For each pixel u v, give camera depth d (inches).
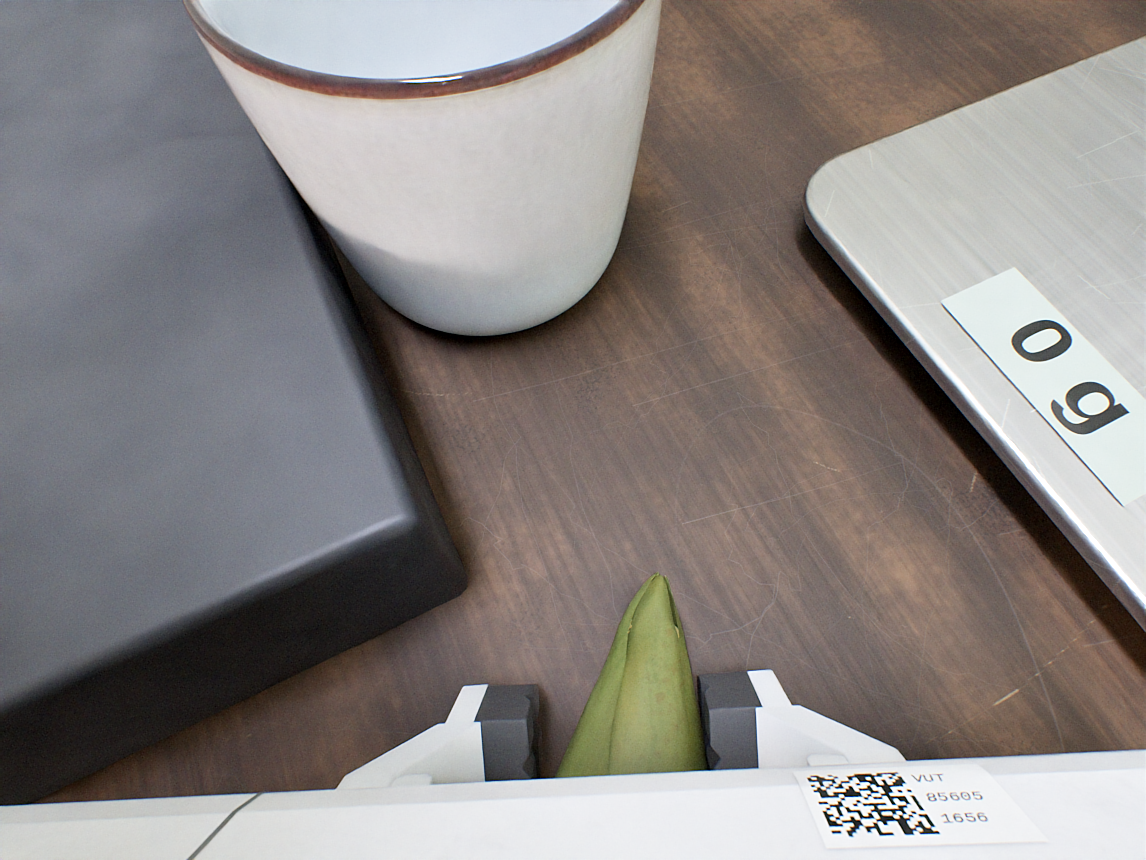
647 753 4.52
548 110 4.42
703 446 6.69
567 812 3.03
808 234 7.92
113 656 3.96
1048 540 6.24
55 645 3.95
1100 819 2.78
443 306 6.18
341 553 4.23
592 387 7.00
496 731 4.63
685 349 7.20
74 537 4.25
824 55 9.39
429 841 2.90
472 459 6.64
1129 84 8.02
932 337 6.41
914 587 6.05
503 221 5.14
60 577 4.14
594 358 7.16
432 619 5.94
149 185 5.63
